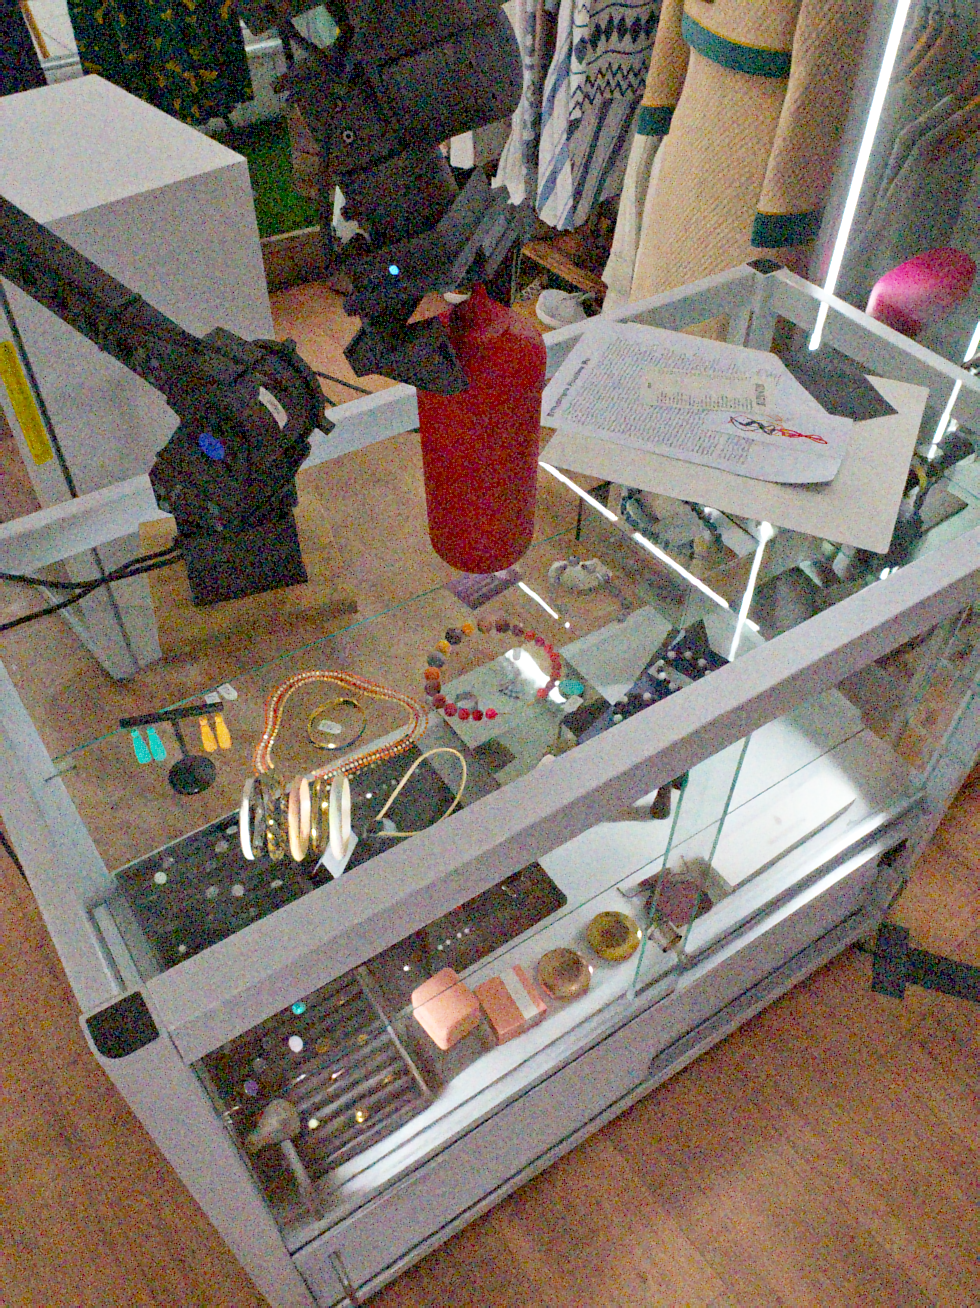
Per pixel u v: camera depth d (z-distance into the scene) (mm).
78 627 1976
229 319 1665
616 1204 1348
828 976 1567
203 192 1513
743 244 1354
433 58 461
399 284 536
